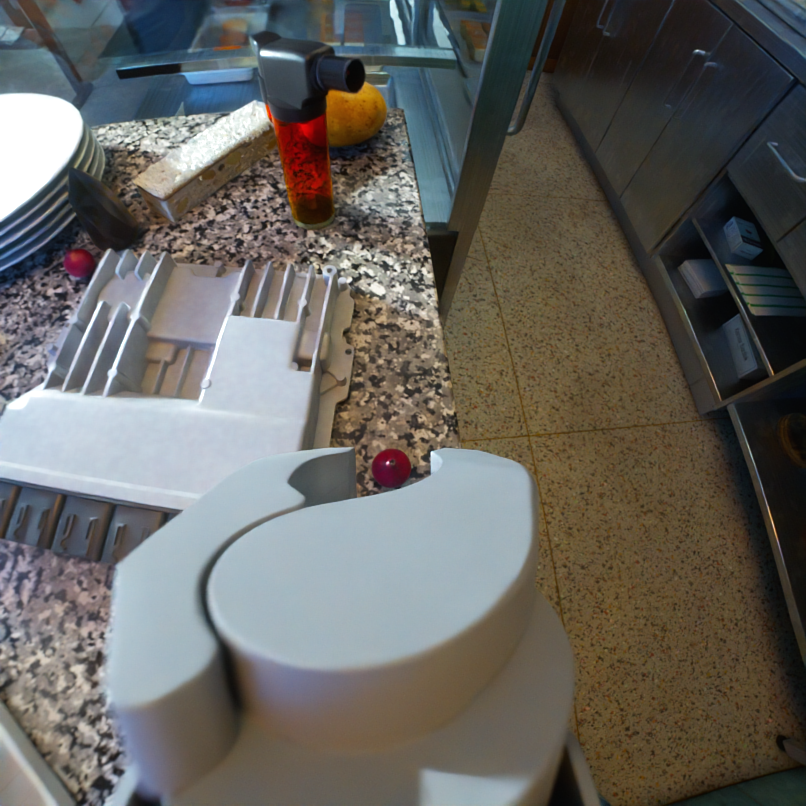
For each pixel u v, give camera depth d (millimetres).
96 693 178
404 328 281
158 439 196
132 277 250
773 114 863
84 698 176
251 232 307
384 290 293
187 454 194
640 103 1362
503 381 1344
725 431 1337
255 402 214
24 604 191
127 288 246
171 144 348
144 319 234
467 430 1265
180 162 296
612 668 1009
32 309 266
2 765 153
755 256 1184
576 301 1510
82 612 194
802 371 931
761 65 871
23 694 173
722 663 1018
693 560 1144
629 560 1135
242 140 313
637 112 1390
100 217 256
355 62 188
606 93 1556
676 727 944
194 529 63
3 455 184
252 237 305
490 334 1414
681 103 1127
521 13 320
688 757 911
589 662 1014
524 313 1464
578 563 1124
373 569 52
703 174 1135
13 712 169
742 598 1100
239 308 248
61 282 277
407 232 318
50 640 186
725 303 1394
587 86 1683
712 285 1351
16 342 255
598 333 1458
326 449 141
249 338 229
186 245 298
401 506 72
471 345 1390
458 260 674
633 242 1650
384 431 250
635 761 906
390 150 360
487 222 1641
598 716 955
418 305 290
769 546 1173
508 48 352
